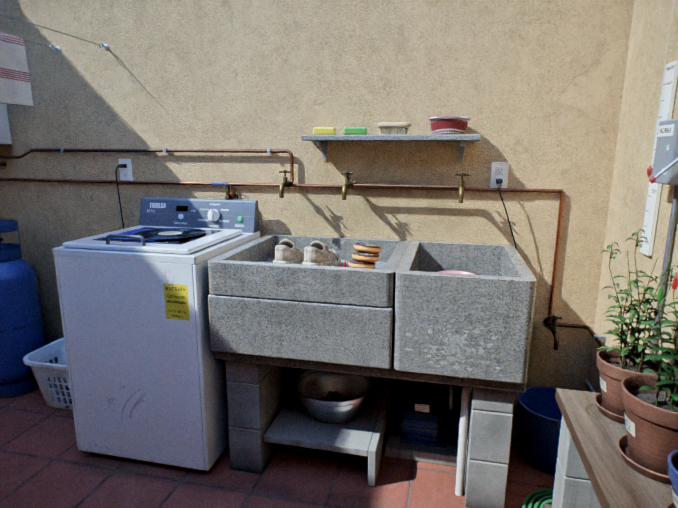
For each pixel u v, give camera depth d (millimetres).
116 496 1827
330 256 1969
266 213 2349
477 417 1700
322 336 1703
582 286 2092
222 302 1765
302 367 1780
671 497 992
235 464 1975
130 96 2382
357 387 2233
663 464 1033
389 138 2009
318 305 1683
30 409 2440
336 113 2174
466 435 1788
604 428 1240
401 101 2101
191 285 1768
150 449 1969
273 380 2034
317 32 2120
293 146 2250
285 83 2198
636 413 1040
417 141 2121
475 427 1709
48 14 2390
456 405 2334
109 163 2485
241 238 2125
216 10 2200
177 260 1760
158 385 1894
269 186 2299
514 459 2062
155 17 2271
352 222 2262
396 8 2029
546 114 1985
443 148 2103
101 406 1980
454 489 1876
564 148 1996
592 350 2122
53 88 2468
